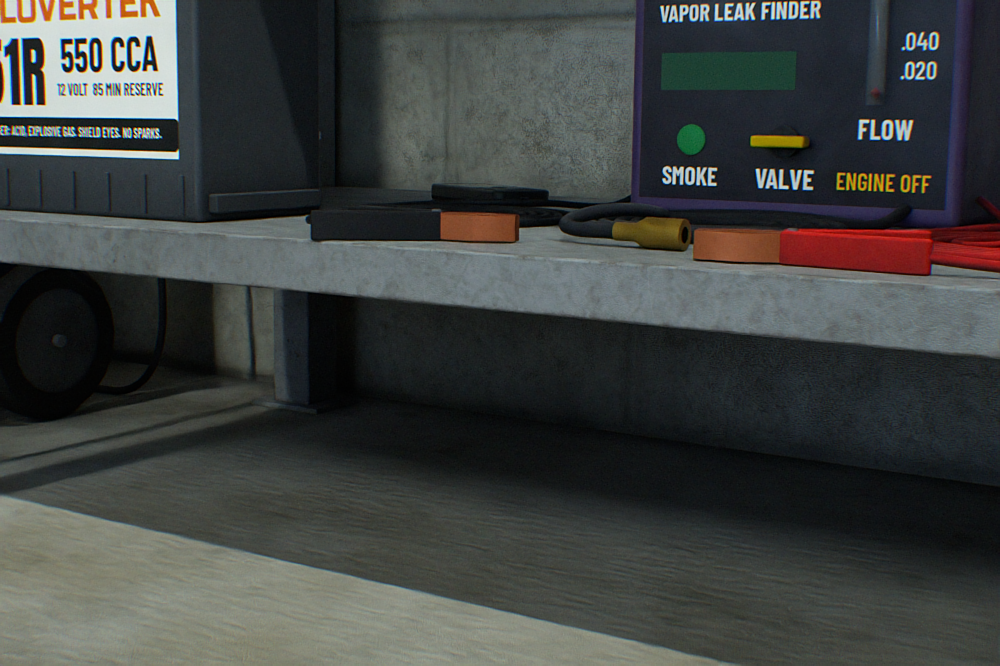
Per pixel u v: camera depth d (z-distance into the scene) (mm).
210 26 850
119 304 1592
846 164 912
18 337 1245
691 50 959
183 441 1213
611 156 1237
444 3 1310
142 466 1124
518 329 1311
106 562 881
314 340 1350
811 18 912
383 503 1026
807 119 922
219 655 731
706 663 729
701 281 635
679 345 1225
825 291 605
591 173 1250
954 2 863
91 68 890
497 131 1296
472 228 742
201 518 981
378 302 1394
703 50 955
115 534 940
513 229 743
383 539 938
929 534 965
